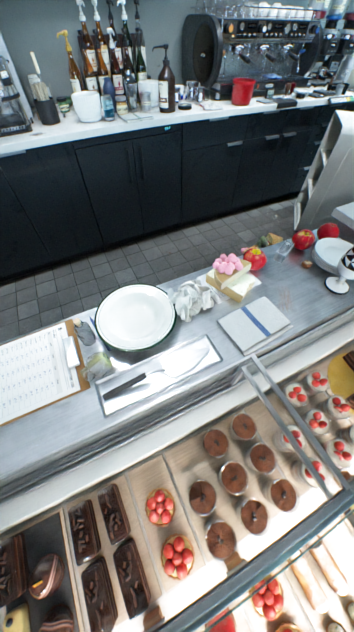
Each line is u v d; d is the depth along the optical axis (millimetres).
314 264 790
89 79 1420
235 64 1671
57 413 507
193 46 1571
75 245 1813
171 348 589
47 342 608
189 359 573
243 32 1415
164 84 1327
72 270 1904
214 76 1521
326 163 1680
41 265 1890
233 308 678
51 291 1767
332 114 1928
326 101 1775
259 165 2012
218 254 2011
